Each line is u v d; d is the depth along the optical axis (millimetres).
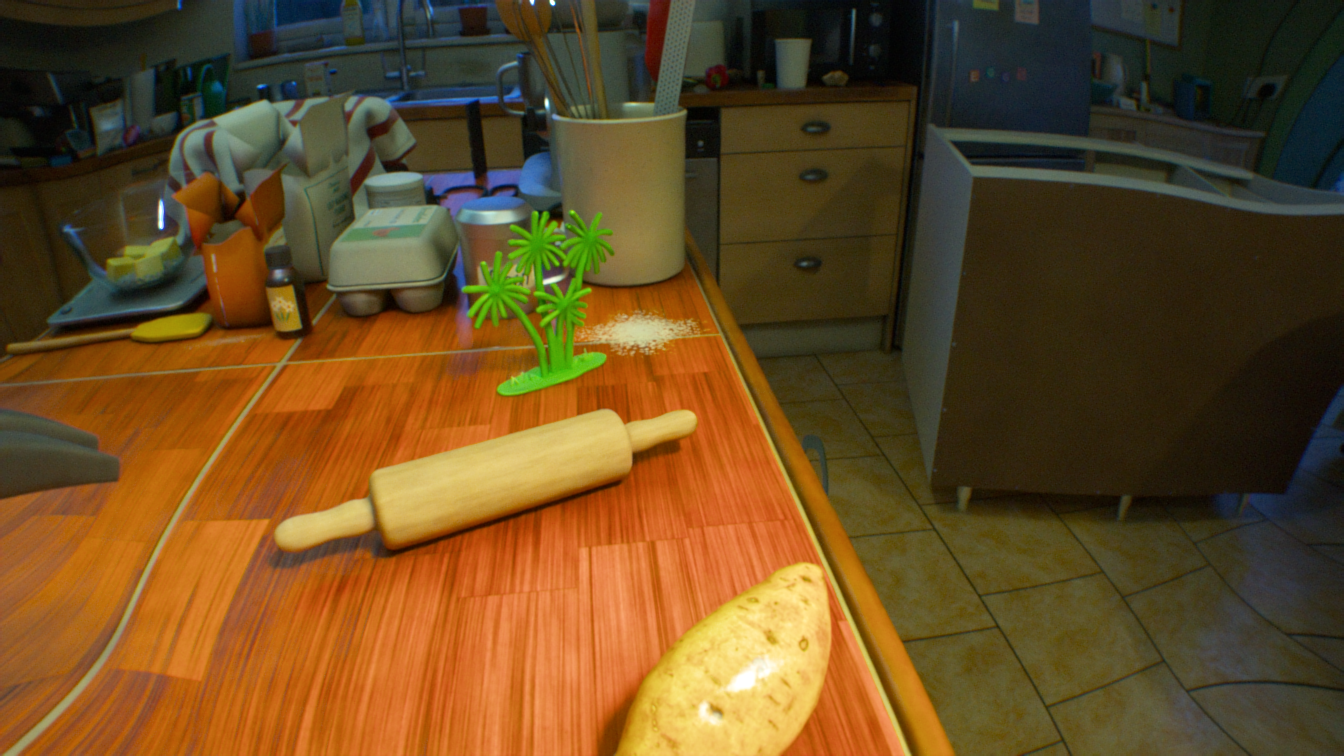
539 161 1168
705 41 2517
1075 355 1567
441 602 355
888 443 2148
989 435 1682
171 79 2376
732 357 594
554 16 904
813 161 2366
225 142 893
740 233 2438
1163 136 2594
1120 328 1522
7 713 279
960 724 1283
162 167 2146
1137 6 2785
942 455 1725
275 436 498
